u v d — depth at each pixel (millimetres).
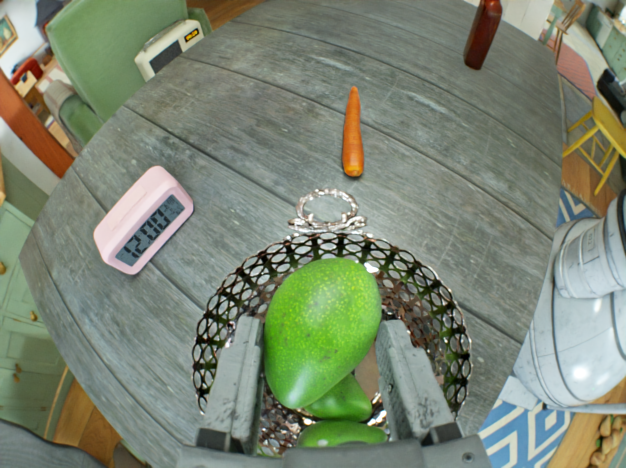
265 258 283
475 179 375
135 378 279
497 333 293
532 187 370
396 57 483
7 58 1649
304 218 271
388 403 116
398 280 293
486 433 809
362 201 364
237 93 448
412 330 287
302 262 336
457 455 60
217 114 431
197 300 320
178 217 342
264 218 358
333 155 391
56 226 364
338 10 568
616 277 277
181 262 338
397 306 314
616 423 567
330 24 536
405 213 356
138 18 687
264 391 280
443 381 247
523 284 314
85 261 339
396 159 388
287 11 572
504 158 390
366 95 437
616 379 277
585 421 706
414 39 514
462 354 239
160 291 324
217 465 57
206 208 366
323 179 377
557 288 447
